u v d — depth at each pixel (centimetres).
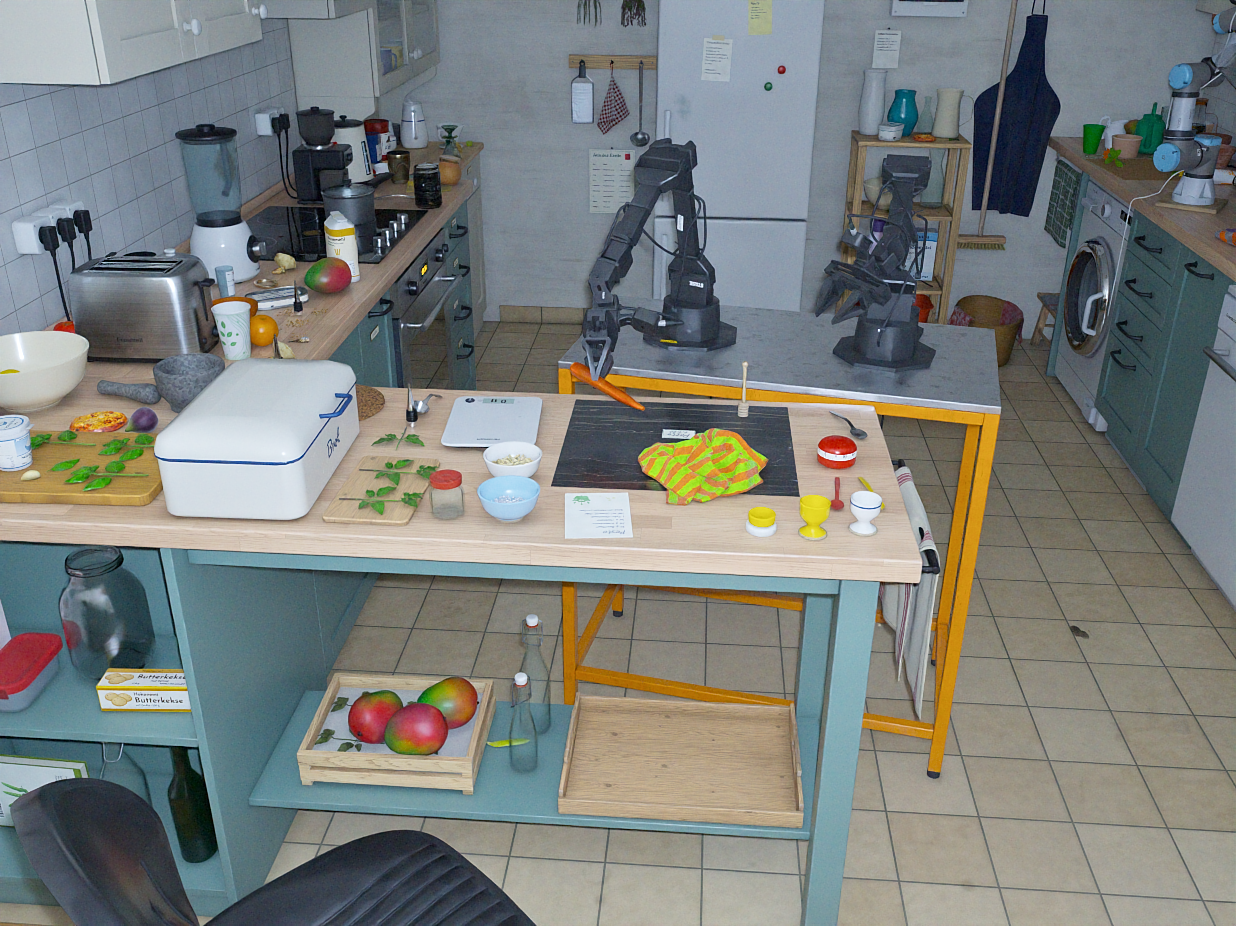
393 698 226.8
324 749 224.7
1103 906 226.7
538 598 325.7
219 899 220.3
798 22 413.5
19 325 242.6
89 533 180.3
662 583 184.4
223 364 218.7
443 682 229.2
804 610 236.1
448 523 180.4
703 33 417.6
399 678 241.1
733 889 229.9
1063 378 469.9
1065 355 467.9
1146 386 375.2
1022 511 375.0
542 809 217.8
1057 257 508.5
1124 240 407.2
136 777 243.7
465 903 167.3
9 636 217.8
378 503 182.7
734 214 445.6
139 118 290.1
